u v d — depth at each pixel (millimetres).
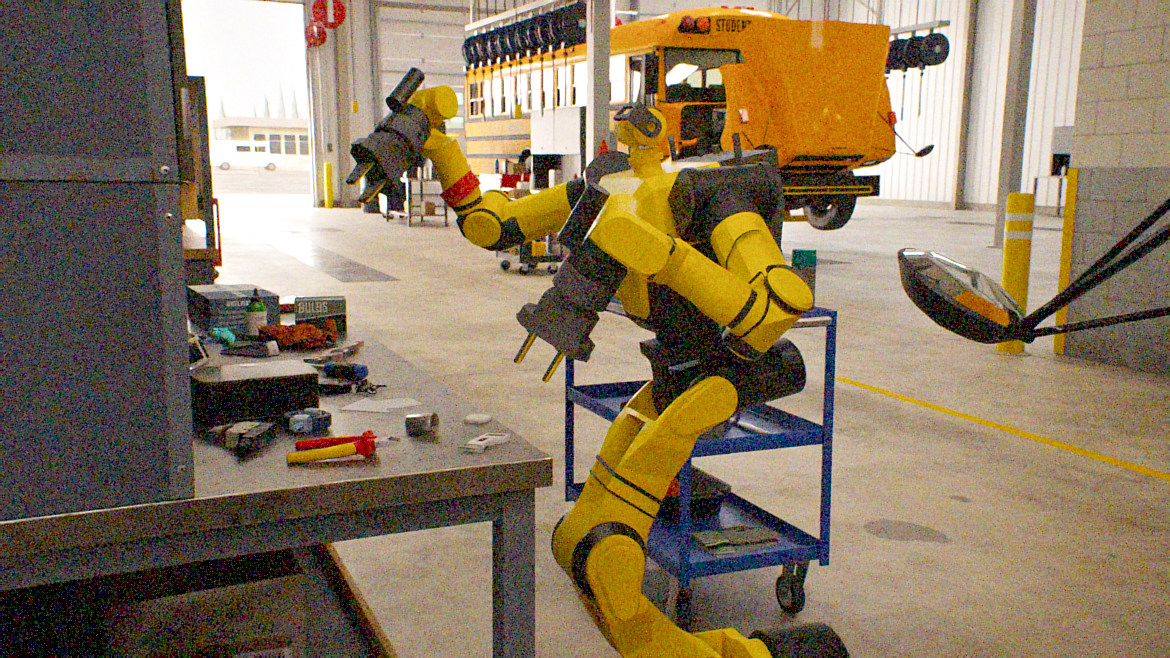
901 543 3873
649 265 1553
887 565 3664
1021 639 3140
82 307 1370
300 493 1503
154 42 1358
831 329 3065
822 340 8147
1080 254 7440
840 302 10314
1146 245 1684
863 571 3607
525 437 5265
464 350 7633
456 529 3969
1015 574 3616
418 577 3524
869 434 5380
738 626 3173
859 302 10320
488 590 3418
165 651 2222
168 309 1405
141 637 2200
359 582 3487
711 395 2049
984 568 3660
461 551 3751
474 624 3175
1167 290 6890
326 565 3030
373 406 1965
